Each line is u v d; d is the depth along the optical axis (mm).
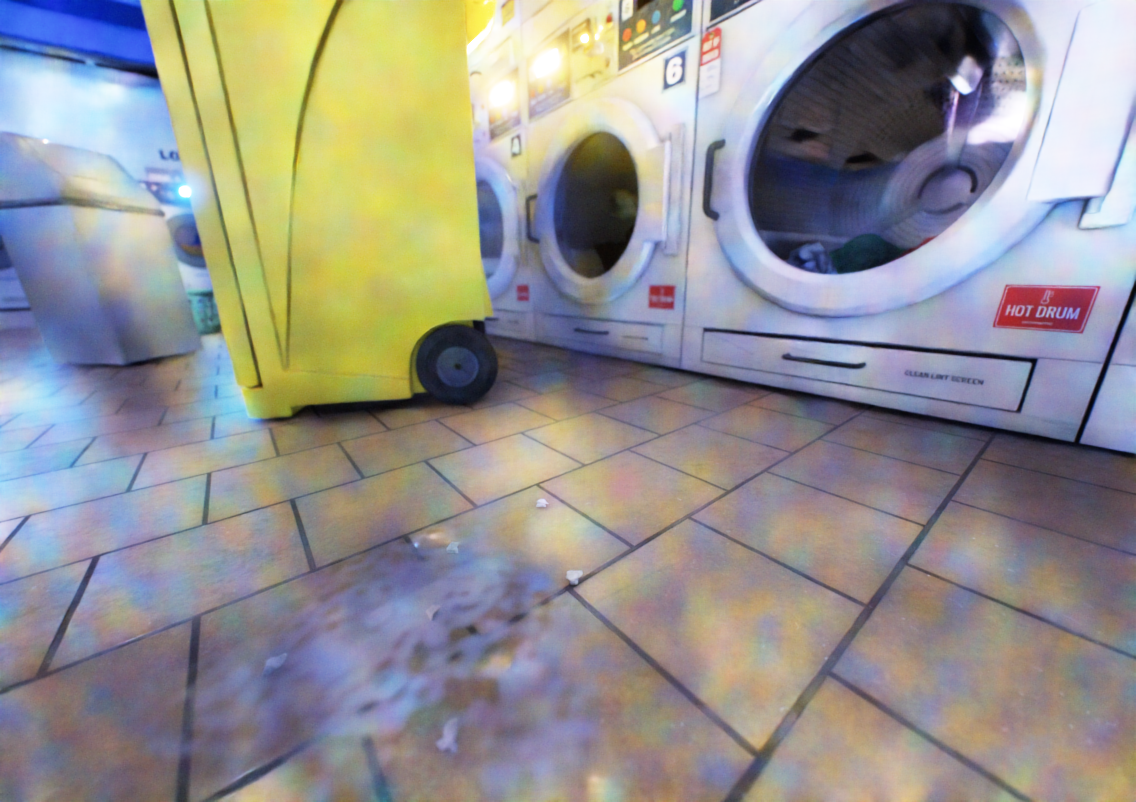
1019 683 316
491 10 1423
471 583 435
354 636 374
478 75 1834
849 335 928
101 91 4480
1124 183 602
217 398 1176
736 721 296
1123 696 305
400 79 854
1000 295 734
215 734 297
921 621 374
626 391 1125
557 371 1381
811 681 322
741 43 978
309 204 884
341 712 309
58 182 1477
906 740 281
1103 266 642
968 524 510
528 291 1880
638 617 387
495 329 2194
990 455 690
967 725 289
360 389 984
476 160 1928
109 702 322
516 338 2047
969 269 734
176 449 818
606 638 366
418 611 400
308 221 893
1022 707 299
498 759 277
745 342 1118
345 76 834
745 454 721
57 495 649
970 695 309
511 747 283
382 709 311
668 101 1154
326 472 700
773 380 1084
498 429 873
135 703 321
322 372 972
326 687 329
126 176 1734
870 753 274
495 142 1844
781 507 558
